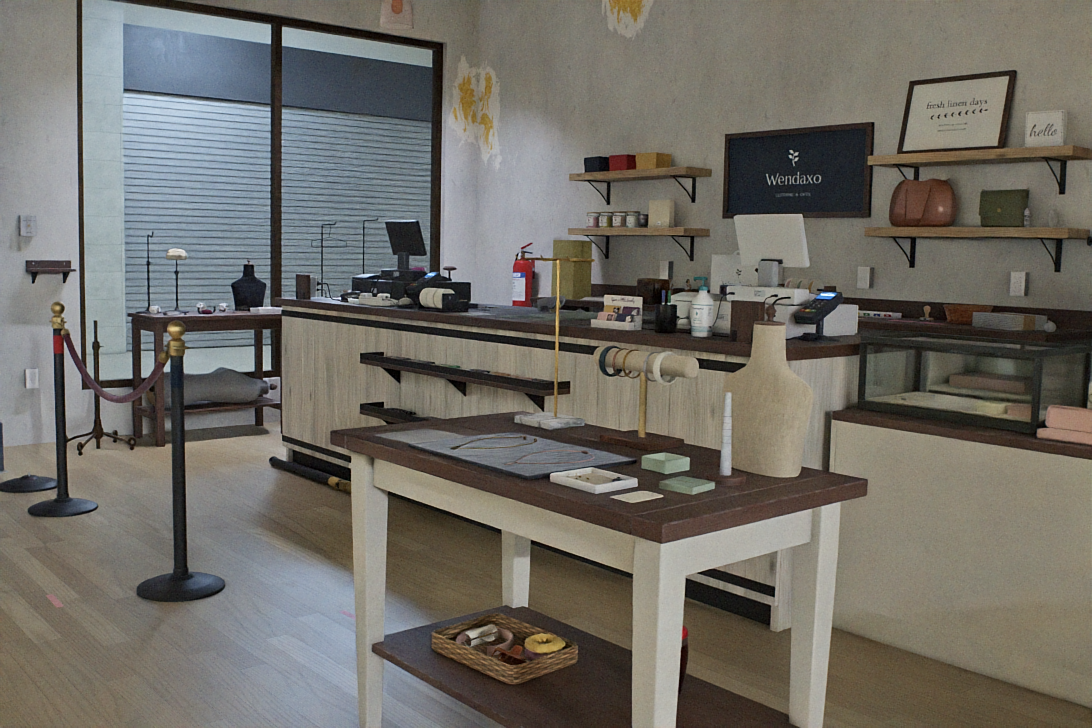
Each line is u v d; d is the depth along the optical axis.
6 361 6.180
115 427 6.633
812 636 2.133
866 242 5.680
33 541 4.248
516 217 7.924
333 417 5.504
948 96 5.235
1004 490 2.999
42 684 2.863
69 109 6.281
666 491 1.988
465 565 4.084
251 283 6.926
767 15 6.095
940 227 5.093
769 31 6.090
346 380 5.383
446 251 8.146
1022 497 2.959
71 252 6.366
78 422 6.482
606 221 6.983
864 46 5.624
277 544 4.310
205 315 6.417
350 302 5.331
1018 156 4.778
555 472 2.108
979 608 3.072
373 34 7.624
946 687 2.979
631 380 3.835
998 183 5.102
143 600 3.581
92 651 3.113
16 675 2.916
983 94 5.093
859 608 3.386
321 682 2.943
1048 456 2.897
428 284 5.342
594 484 2.007
